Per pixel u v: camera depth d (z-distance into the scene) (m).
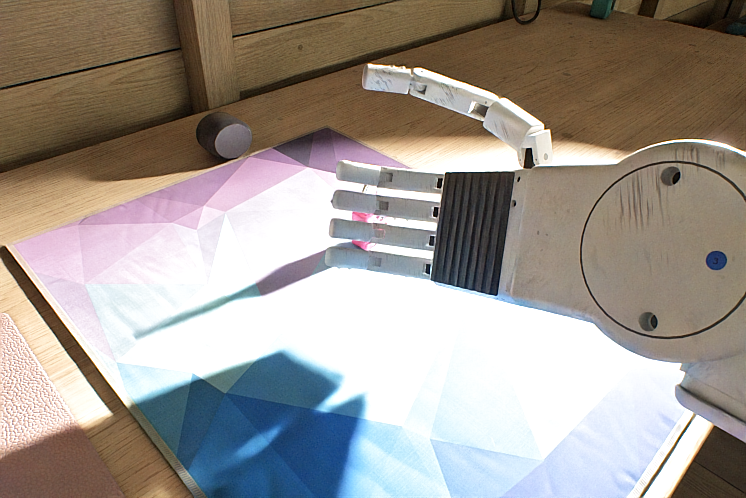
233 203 0.521
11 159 0.614
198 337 0.383
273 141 0.633
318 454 0.313
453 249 0.348
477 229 0.332
